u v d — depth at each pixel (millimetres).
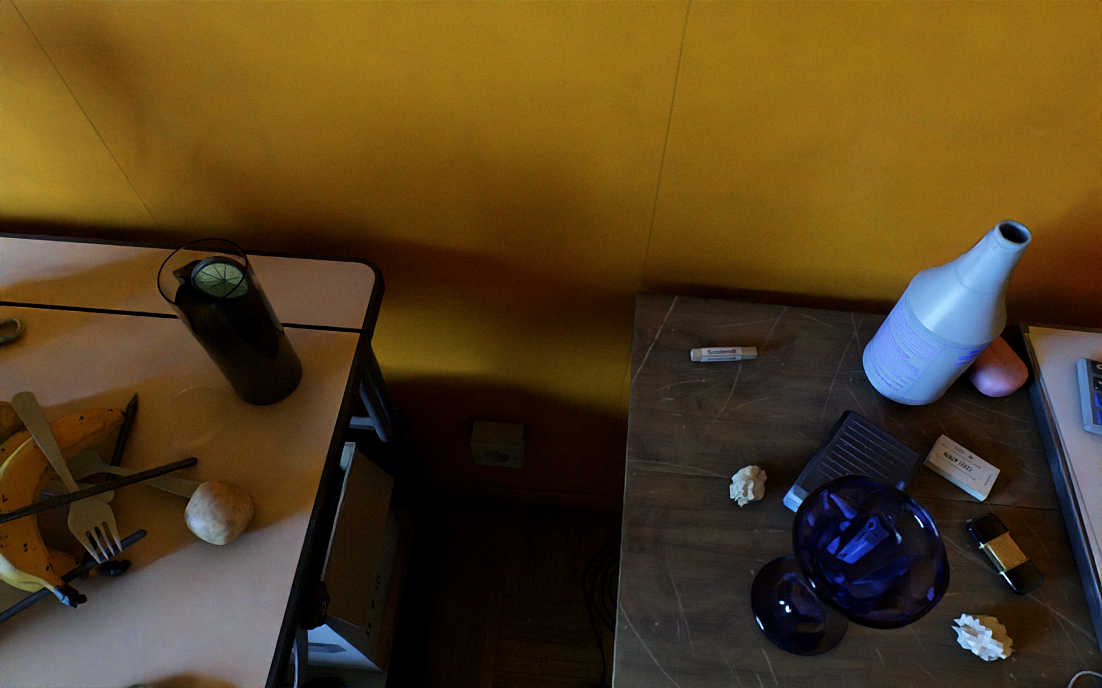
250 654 541
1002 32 524
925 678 576
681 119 615
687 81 583
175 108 648
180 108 647
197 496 568
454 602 1305
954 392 721
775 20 532
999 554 619
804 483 641
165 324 702
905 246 723
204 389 664
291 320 707
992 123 591
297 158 689
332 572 831
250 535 590
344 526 863
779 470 673
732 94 589
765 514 649
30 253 747
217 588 567
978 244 574
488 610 1298
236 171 710
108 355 681
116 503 603
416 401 1093
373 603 1042
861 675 577
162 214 773
